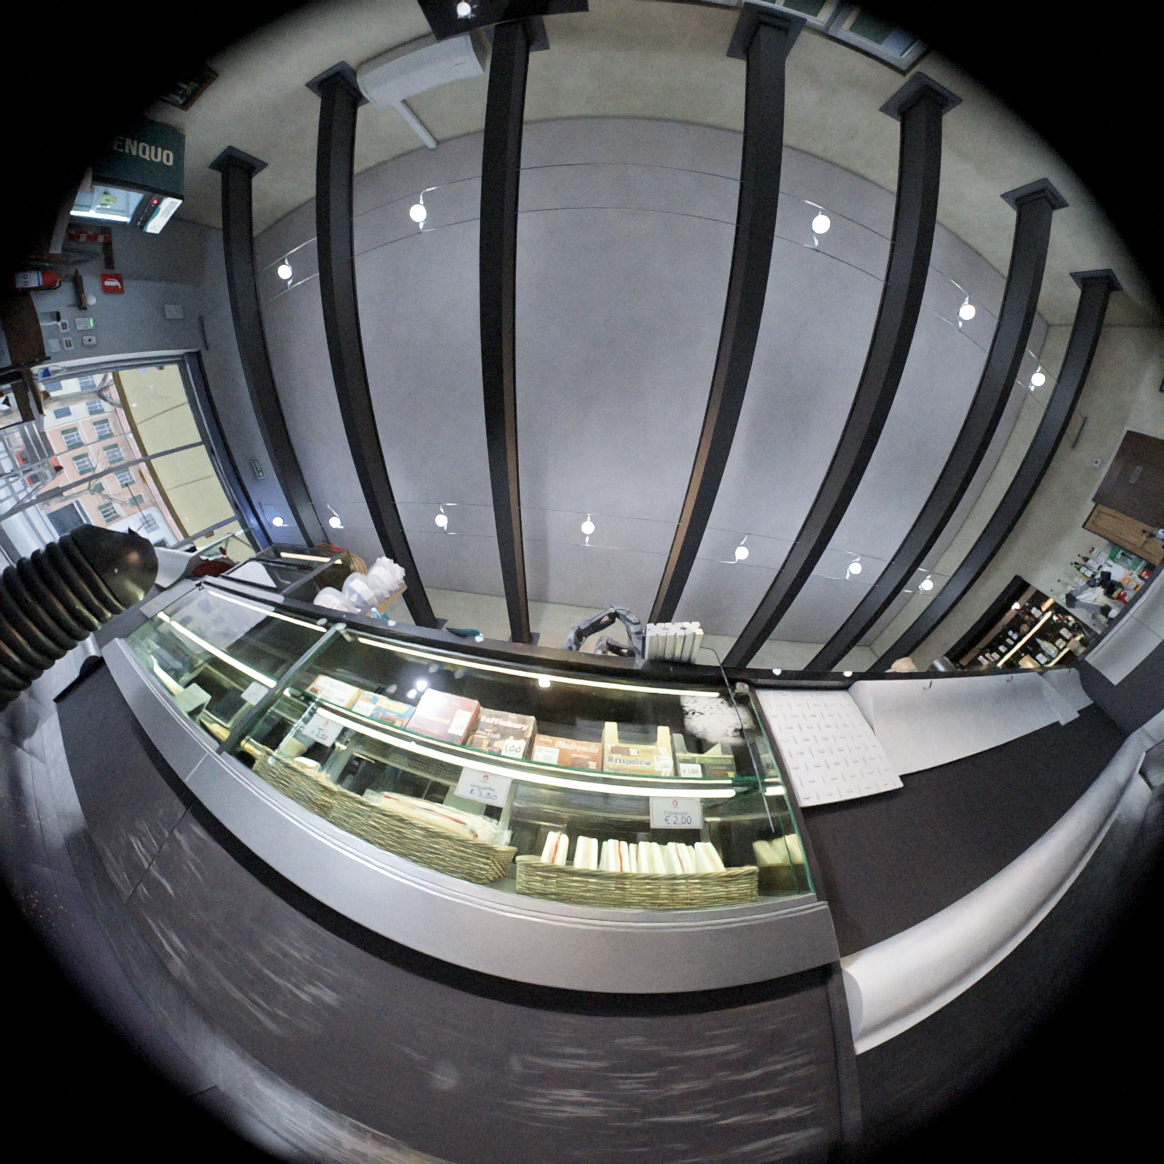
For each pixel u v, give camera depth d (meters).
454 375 2.175
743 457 2.327
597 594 3.648
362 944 0.159
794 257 1.161
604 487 2.739
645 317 1.737
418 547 3.539
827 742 0.427
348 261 0.989
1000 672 0.458
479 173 0.995
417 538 3.444
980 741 0.331
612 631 3.415
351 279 1.088
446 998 0.131
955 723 0.391
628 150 0.837
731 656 2.886
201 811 0.198
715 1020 0.111
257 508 2.378
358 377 1.514
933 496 1.420
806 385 1.796
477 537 3.321
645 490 2.698
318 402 2.333
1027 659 0.518
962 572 1.679
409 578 2.660
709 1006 0.127
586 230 1.330
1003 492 1.408
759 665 3.326
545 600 3.841
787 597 2.115
